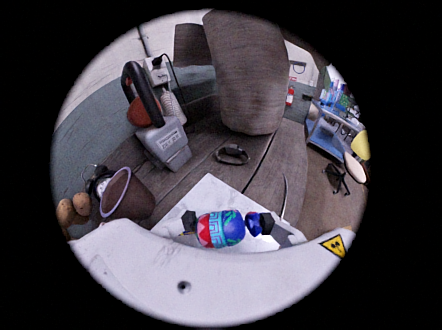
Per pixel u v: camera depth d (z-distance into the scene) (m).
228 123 0.276
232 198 0.168
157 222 0.160
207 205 0.169
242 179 0.191
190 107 0.385
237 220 0.067
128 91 0.127
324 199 0.582
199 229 0.065
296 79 0.776
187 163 0.258
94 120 0.128
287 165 0.185
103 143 0.188
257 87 0.141
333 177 0.659
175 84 0.285
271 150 0.227
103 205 0.099
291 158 0.194
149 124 0.170
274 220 0.057
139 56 0.110
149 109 0.119
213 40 0.080
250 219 0.068
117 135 0.223
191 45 0.123
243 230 0.063
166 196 0.200
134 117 0.135
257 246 0.102
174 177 0.233
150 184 0.235
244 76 0.132
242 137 0.289
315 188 0.722
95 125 0.138
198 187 0.199
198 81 0.347
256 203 0.151
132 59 0.102
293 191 0.142
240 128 0.264
